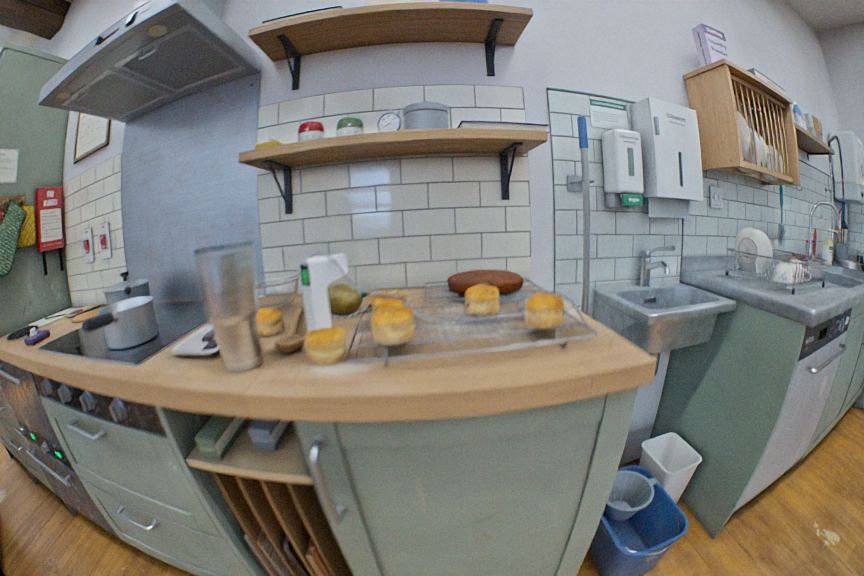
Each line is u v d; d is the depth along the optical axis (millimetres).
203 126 833
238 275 421
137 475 442
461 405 407
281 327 627
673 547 730
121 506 450
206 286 400
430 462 466
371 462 458
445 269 998
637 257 1050
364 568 512
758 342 688
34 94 389
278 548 511
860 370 717
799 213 1101
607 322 969
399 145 781
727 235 1069
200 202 885
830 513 402
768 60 918
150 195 852
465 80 899
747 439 674
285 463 483
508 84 910
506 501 499
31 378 358
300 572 537
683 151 860
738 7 845
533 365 458
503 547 531
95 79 414
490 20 728
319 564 530
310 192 920
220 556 505
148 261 898
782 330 592
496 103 909
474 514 500
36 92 398
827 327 535
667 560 685
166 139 820
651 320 751
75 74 329
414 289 981
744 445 681
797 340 532
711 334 835
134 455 431
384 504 479
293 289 970
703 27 744
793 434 619
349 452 452
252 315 453
